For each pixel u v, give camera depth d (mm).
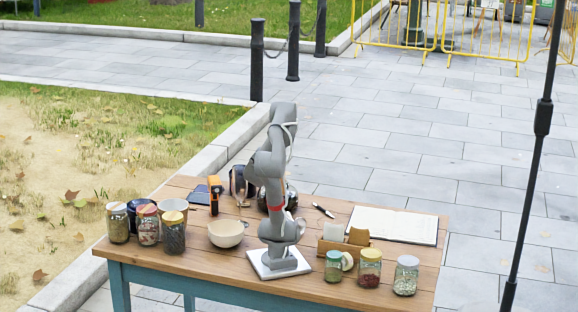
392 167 4707
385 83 6756
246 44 8065
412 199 4226
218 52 7821
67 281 3024
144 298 3133
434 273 2004
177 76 6800
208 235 2116
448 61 7456
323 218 2329
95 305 3052
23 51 7827
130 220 2167
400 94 6406
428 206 4137
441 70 7353
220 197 2463
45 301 2864
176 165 4345
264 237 1975
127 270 2133
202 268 2002
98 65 7190
